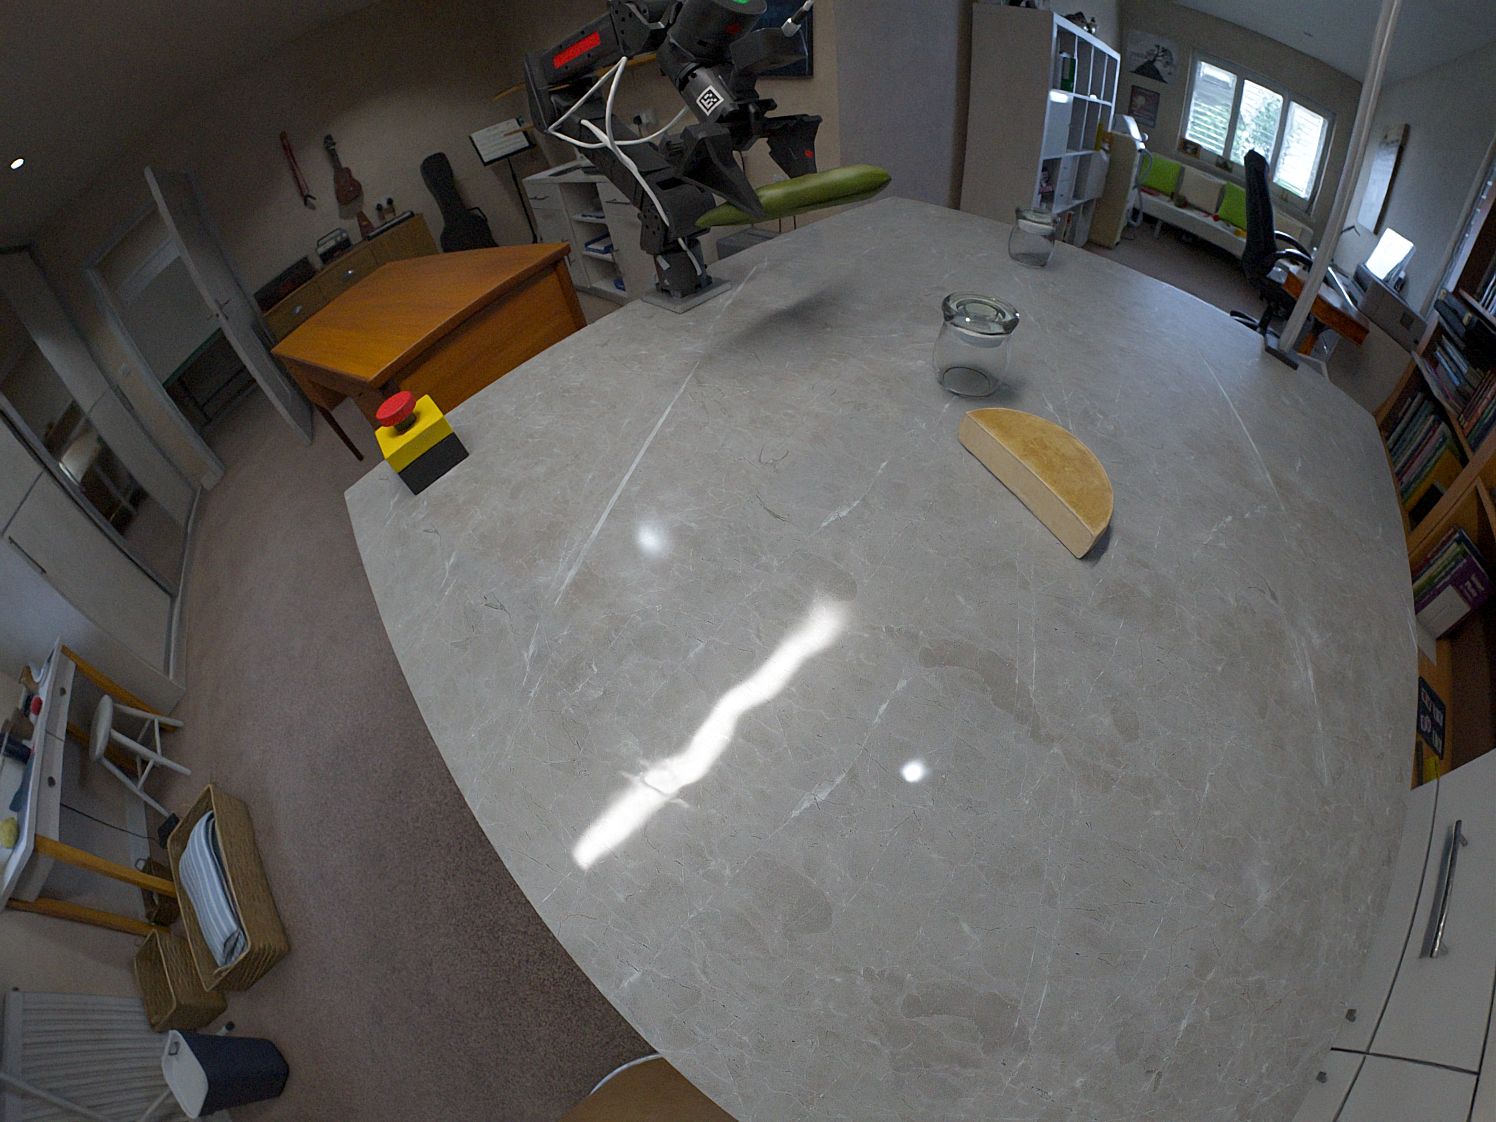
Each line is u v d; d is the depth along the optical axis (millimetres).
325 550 1558
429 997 676
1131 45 2202
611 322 554
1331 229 274
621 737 257
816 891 203
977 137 1737
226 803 823
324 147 1619
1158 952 151
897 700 257
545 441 422
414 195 2320
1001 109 1550
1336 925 109
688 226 470
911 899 195
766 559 321
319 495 1791
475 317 1057
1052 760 226
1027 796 217
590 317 2387
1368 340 953
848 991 171
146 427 1486
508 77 2182
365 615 1344
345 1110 372
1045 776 221
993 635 274
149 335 1517
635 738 257
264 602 1428
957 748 238
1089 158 2064
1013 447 323
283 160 1449
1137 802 203
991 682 257
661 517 351
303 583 1464
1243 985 118
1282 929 128
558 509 367
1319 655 222
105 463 981
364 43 1286
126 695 809
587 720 264
